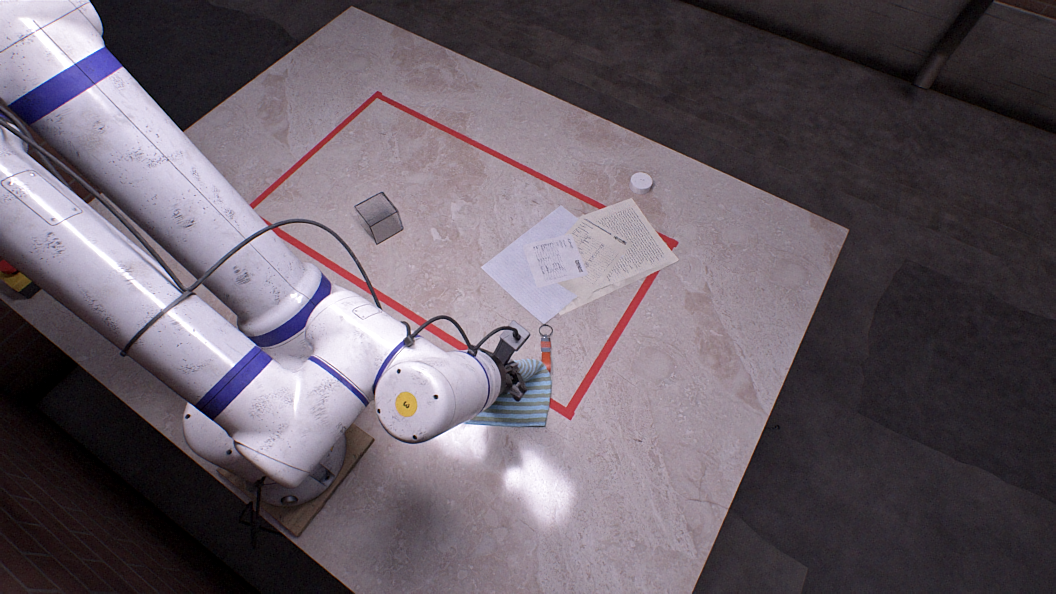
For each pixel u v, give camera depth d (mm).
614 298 1285
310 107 1594
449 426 670
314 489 1019
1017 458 1925
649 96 2834
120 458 1897
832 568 1747
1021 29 2494
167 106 2766
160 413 1138
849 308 2221
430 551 1014
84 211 610
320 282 896
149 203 715
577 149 1520
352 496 1060
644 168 1488
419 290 1291
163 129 711
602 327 1247
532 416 1136
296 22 3114
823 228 1393
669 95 2839
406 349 706
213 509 1818
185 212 737
